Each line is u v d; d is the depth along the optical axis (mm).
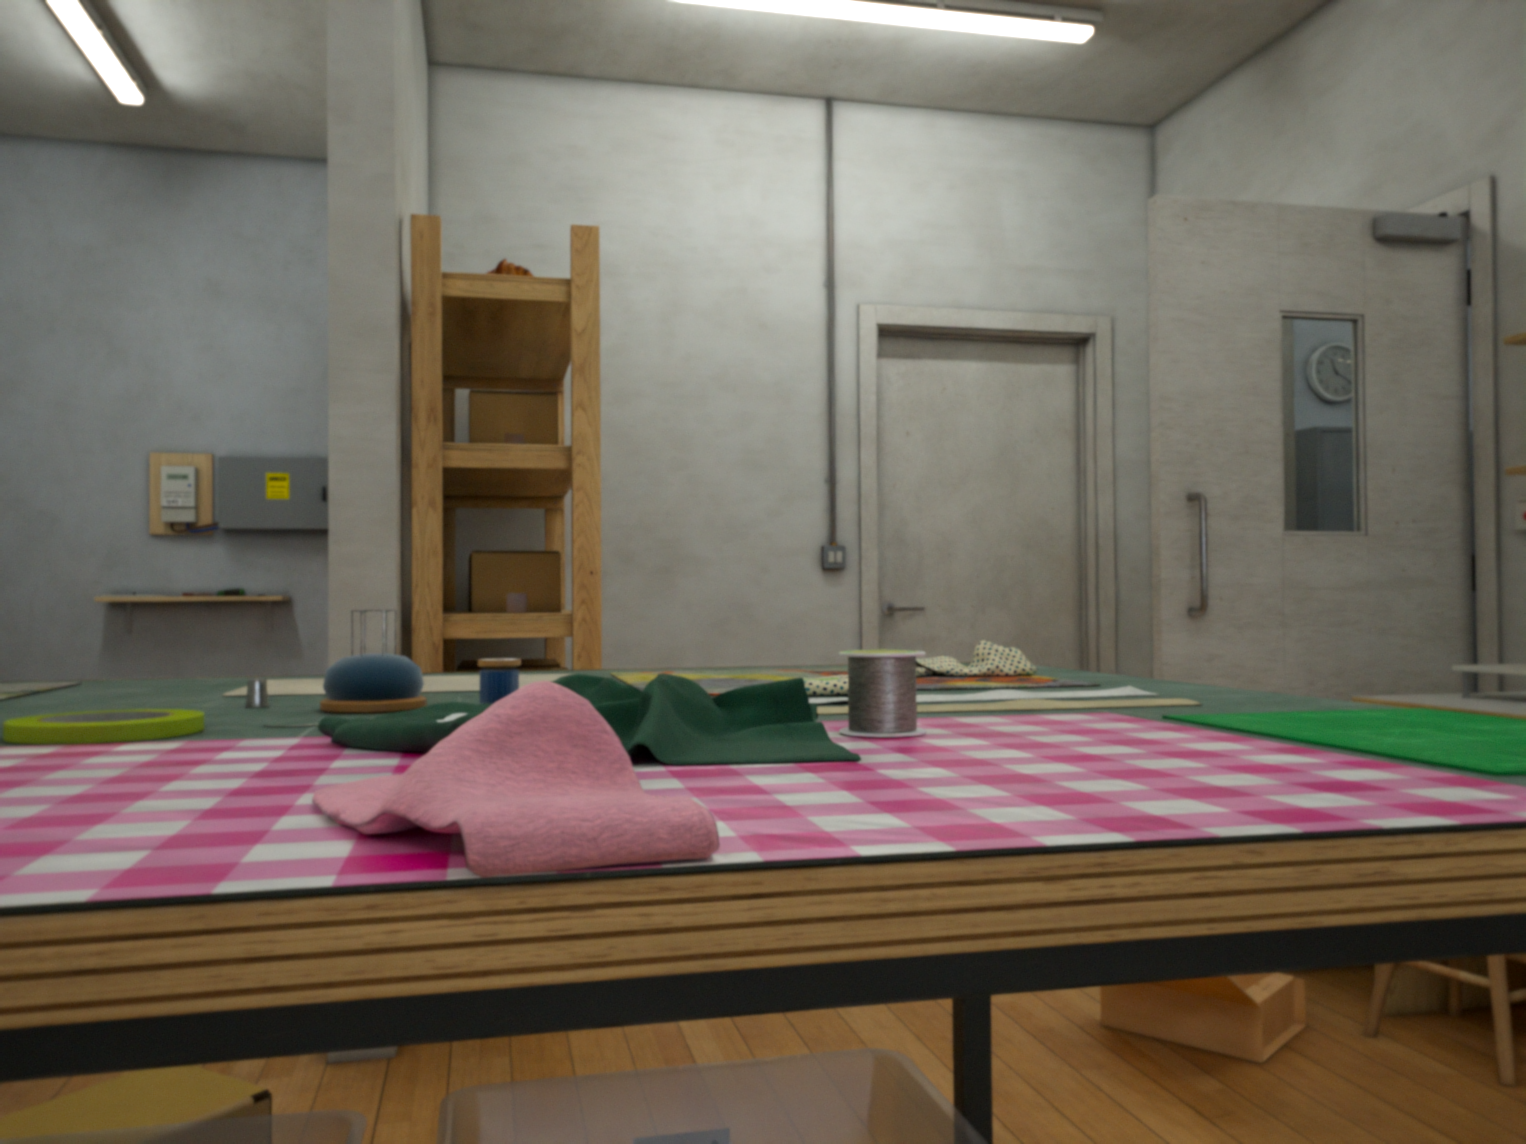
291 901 379
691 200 4559
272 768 646
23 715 988
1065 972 511
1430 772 603
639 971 402
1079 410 4990
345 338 2678
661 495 4510
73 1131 1773
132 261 5113
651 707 701
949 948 426
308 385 5257
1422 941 550
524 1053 2683
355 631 2669
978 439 4898
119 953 368
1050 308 4876
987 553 4897
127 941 368
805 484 4634
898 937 422
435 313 2877
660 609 4500
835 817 487
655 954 403
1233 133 4461
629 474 4485
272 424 5221
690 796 542
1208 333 3215
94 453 5065
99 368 5076
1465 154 3417
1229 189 4484
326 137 5036
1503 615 3290
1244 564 3225
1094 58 4349
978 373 4904
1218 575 3207
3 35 4141
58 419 5038
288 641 5216
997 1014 2911
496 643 4365
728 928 409
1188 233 3208
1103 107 4781
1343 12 3898
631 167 4511
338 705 973
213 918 374
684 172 4555
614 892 401
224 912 374
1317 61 4017
